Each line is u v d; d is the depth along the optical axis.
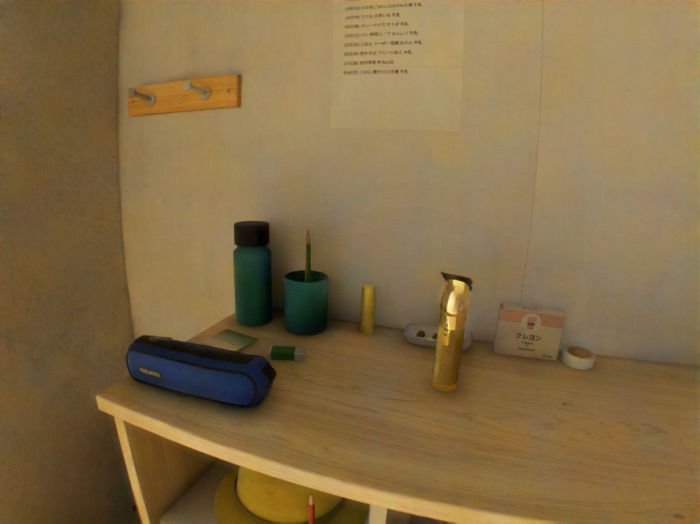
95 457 0.831
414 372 0.567
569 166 0.568
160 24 0.739
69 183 0.728
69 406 0.764
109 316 0.865
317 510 0.551
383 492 0.349
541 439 0.414
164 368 0.472
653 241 0.546
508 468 0.372
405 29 0.598
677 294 0.547
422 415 0.467
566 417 0.451
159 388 0.495
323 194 0.708
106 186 0.819
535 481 0.351
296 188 0.722
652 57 0.487
